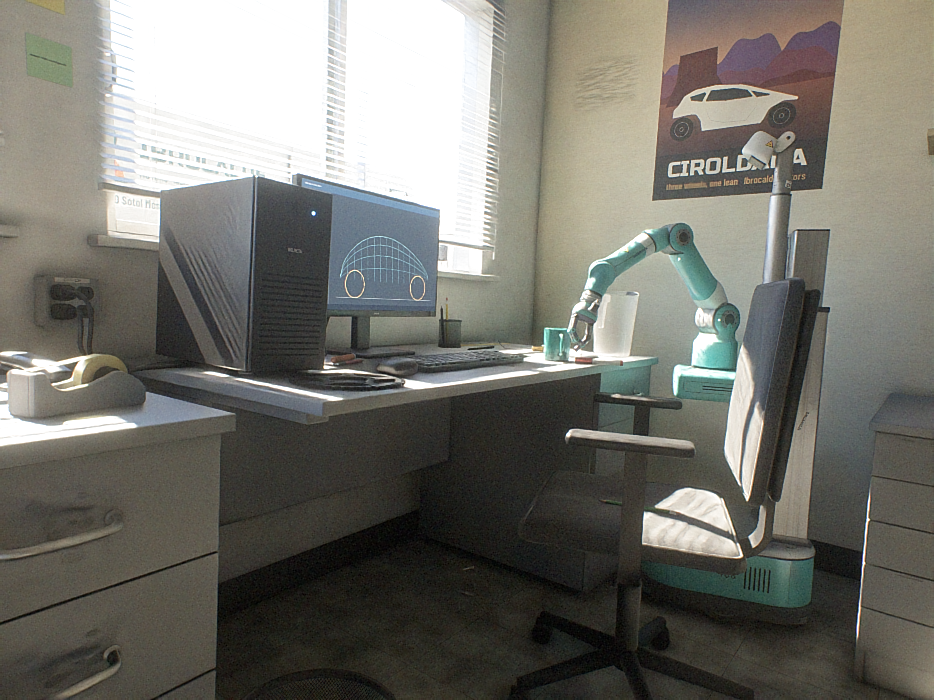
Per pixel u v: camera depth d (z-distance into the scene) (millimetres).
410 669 1538
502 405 2073
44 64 1299
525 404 2018
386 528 2243
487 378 1367
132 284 1469
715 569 1176
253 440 1567
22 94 1274
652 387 2598
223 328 1242
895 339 2098
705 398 1809
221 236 1244
